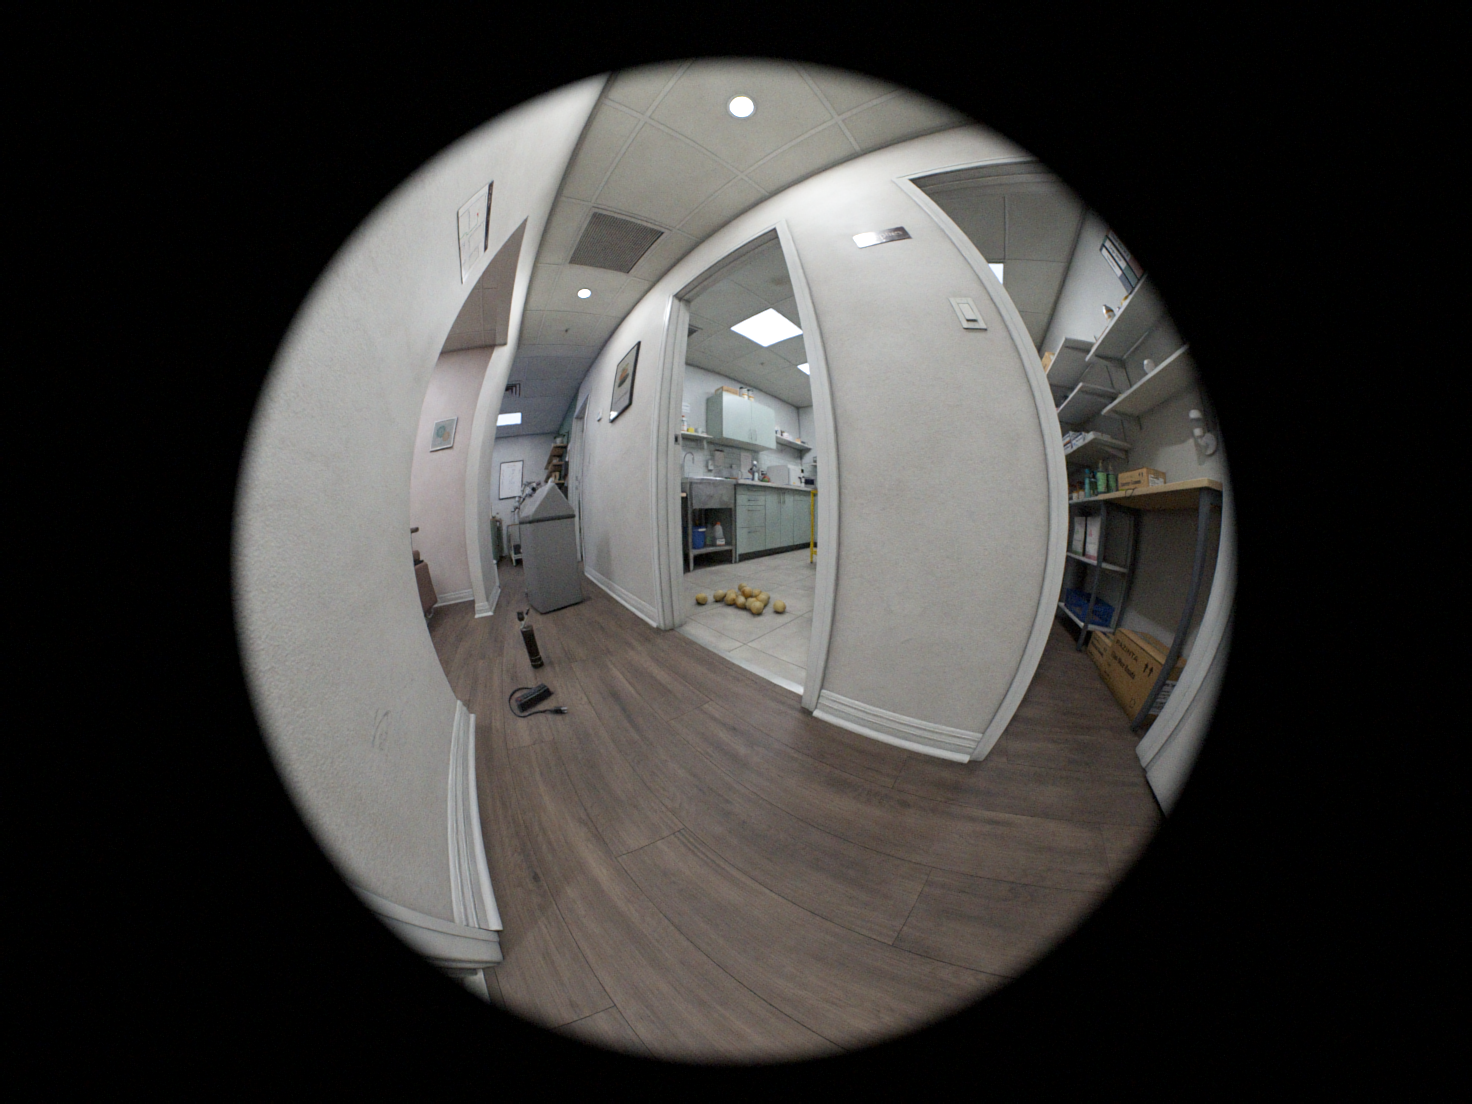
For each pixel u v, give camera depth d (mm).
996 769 229
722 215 437
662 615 1335
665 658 1077
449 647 731
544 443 4335
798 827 319
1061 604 662
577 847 195
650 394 1206
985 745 295
